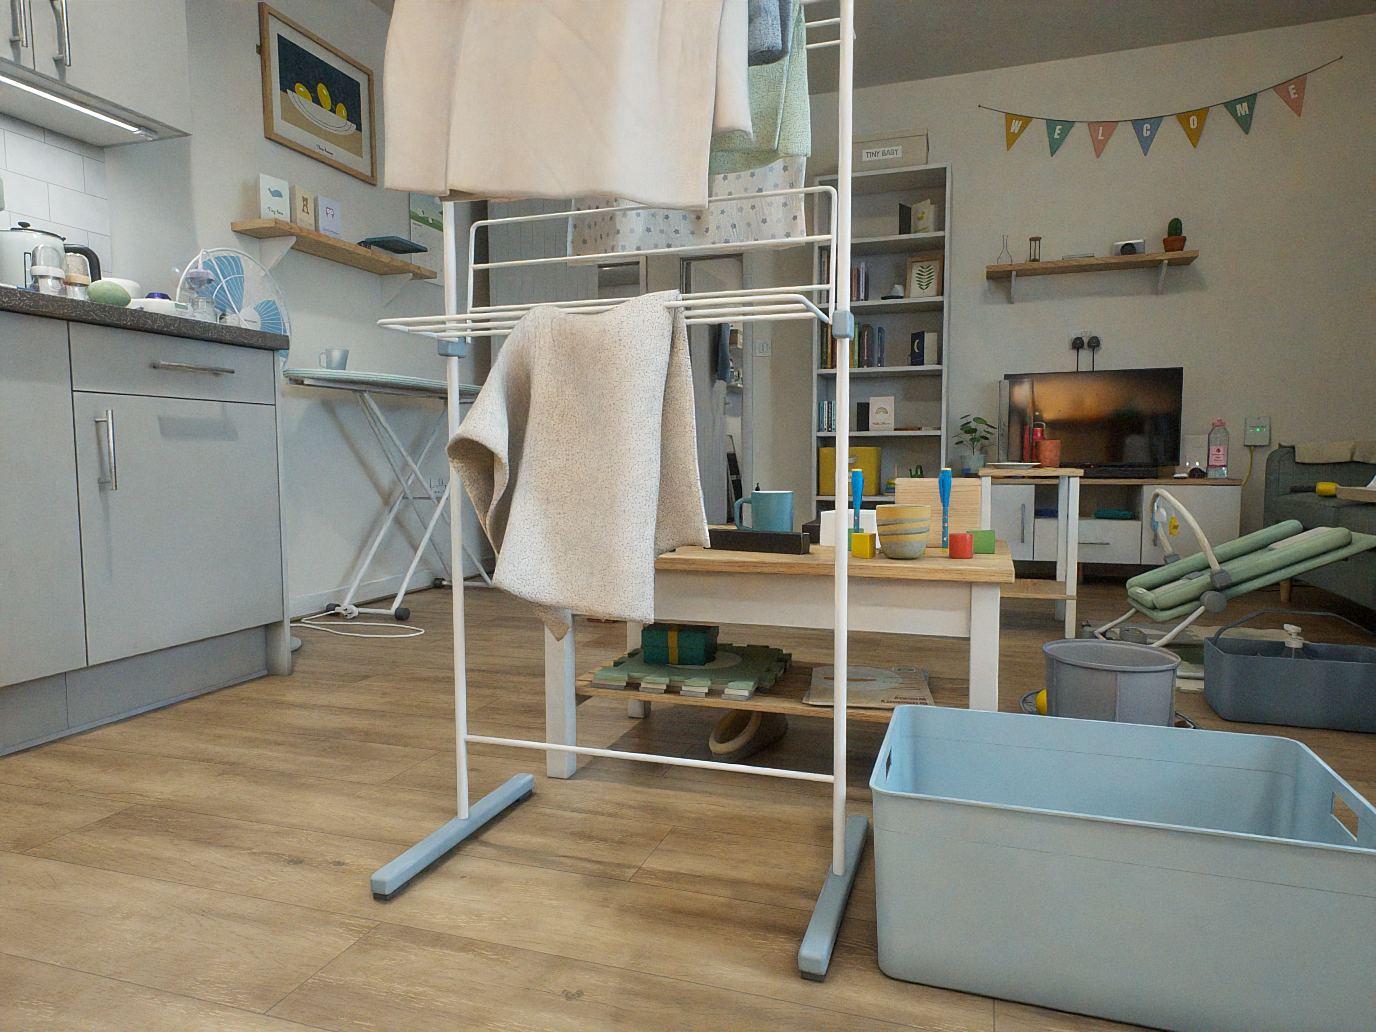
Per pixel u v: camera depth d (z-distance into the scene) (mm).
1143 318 4028
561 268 4561
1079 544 3775
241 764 1692
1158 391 3832
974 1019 921
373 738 1841
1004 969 946
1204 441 3841
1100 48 3956
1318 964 850
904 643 2737
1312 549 2221
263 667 2384
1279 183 3827
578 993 967
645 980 990
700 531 1014
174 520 2041
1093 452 3946
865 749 1756
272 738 1846
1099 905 908
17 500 1714
